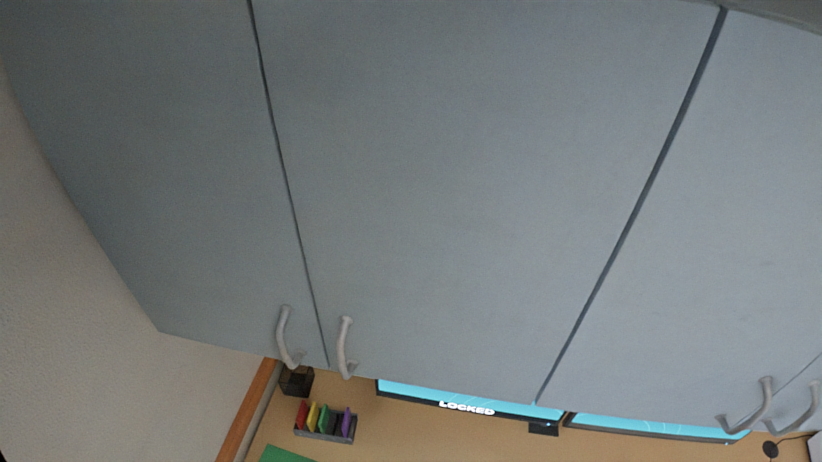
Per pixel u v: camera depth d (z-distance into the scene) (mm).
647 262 425
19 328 482
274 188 449
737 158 329
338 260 512
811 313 431
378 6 303
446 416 1330
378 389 1158
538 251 442
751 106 298
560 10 283
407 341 610
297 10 315
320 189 438
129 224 543
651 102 314
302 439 1254
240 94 376
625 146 343
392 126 371
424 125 365
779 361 500
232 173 445
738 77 286
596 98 321
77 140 453
